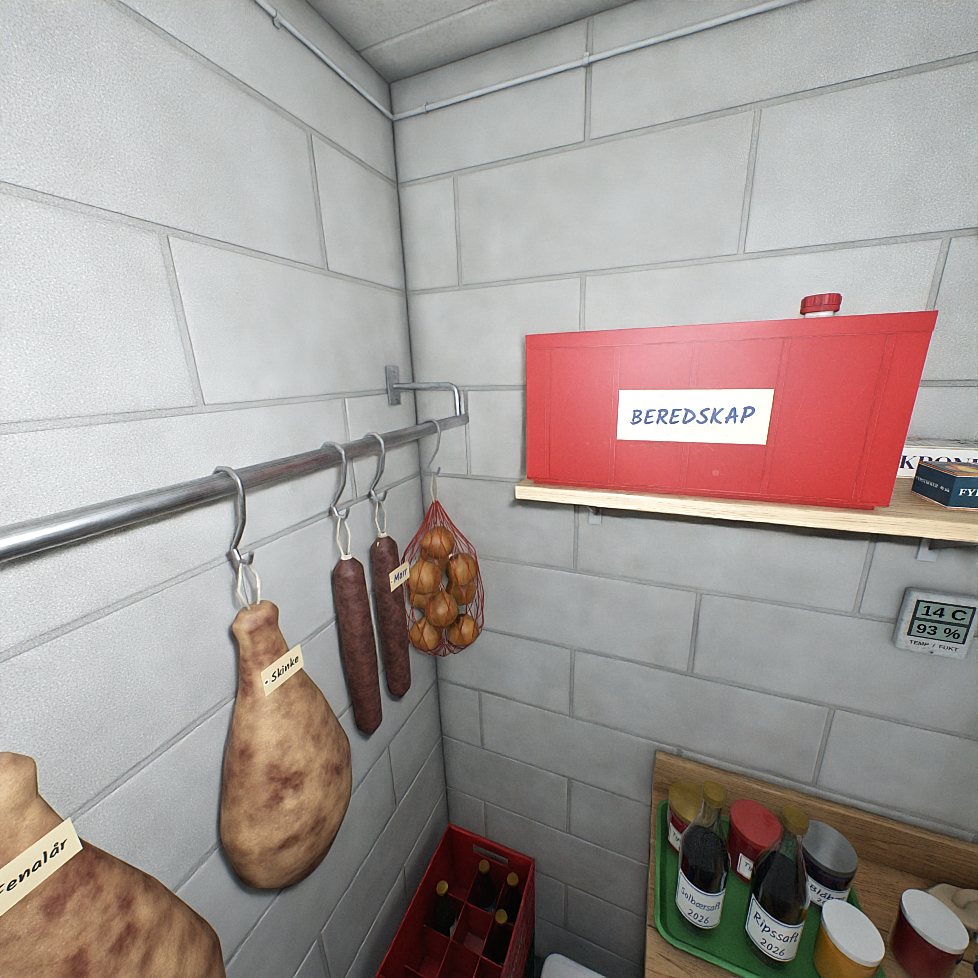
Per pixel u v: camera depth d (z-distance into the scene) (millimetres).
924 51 530
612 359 496
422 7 625
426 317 885
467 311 848
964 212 554
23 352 369
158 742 499
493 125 739
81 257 400
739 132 617
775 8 569
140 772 484
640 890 1090
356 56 705
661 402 486
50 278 382
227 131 518
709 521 780
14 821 268
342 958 865
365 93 720
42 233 375
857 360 411
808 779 841
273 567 631
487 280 816
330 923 820
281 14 572
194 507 516
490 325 837
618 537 855
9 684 378
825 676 776
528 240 768
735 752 885
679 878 713
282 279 606
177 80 463
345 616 563
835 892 713
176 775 522
